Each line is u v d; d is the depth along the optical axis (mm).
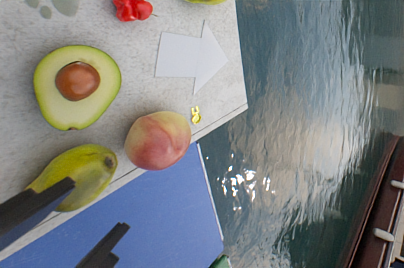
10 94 197
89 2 247
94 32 254
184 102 371
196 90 388
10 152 199
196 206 536
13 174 201
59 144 232
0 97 192
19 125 204
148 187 430
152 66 320
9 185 199
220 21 421
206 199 562
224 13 428
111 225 374
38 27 211
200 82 394
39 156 218
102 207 361
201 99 400
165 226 466
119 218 385
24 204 84
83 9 243
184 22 358
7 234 77
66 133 237
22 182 207
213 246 592
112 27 270
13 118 200
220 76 434
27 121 209
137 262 416
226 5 430
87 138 255
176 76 353
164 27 330
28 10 204
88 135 256
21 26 200
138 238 416
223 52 434
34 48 210
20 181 206
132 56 295
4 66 193
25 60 205
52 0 218
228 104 458
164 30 330
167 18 333
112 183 281
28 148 210
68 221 320
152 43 317
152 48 317
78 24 240
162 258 462
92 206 348
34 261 286
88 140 256
